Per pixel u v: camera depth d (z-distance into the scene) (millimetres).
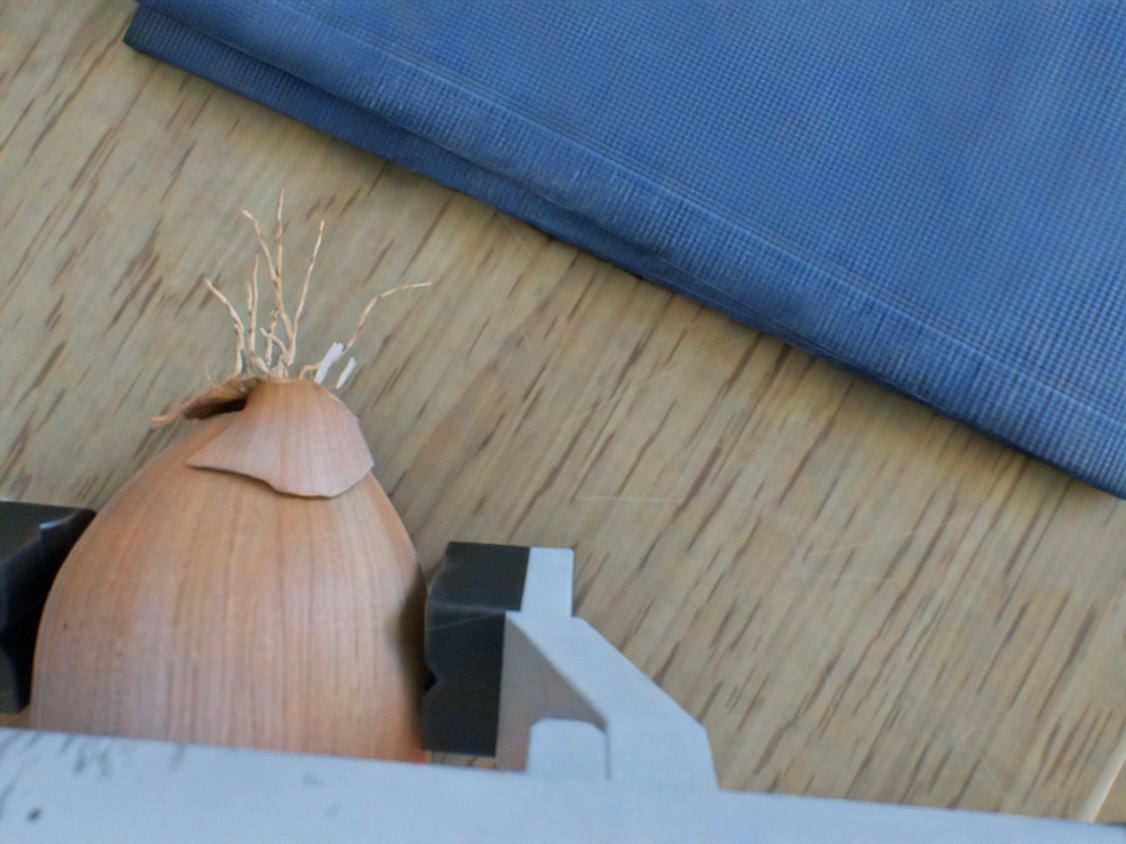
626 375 113
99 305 119
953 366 104
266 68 116
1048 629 106
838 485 110
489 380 114
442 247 117
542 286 115
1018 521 108
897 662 107
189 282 119
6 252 121
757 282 106
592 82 111
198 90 122
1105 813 788
